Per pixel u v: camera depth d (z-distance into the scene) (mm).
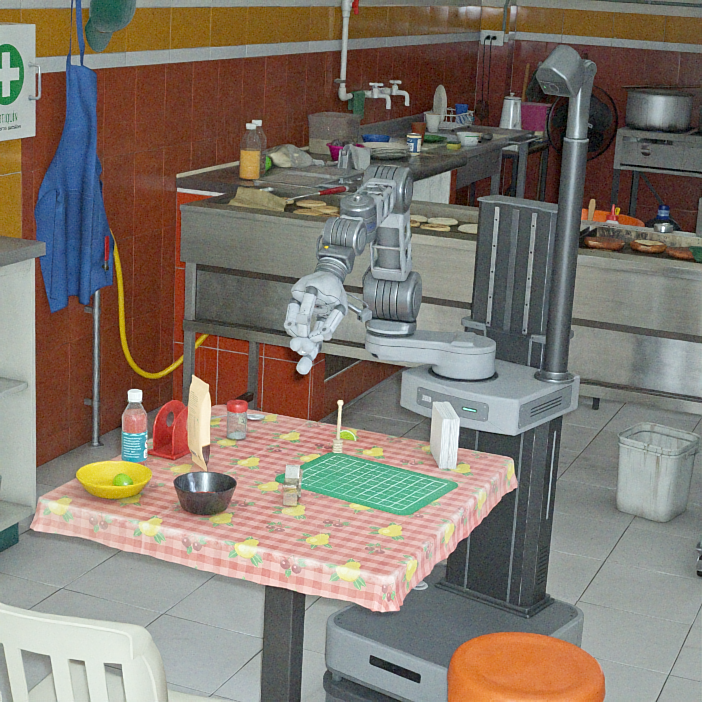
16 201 4579
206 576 4111
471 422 3030
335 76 6733
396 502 2665
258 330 4727
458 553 3467
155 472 2760
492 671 2686
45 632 2056
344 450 2944
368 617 3329
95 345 5050
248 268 4666
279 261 4615
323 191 5061
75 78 4660
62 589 3976
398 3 7343
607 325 4266
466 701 2636
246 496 2661
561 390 3130
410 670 3149
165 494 2649
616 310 4207
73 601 3905
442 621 3329
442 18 7954
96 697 2092
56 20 4628
